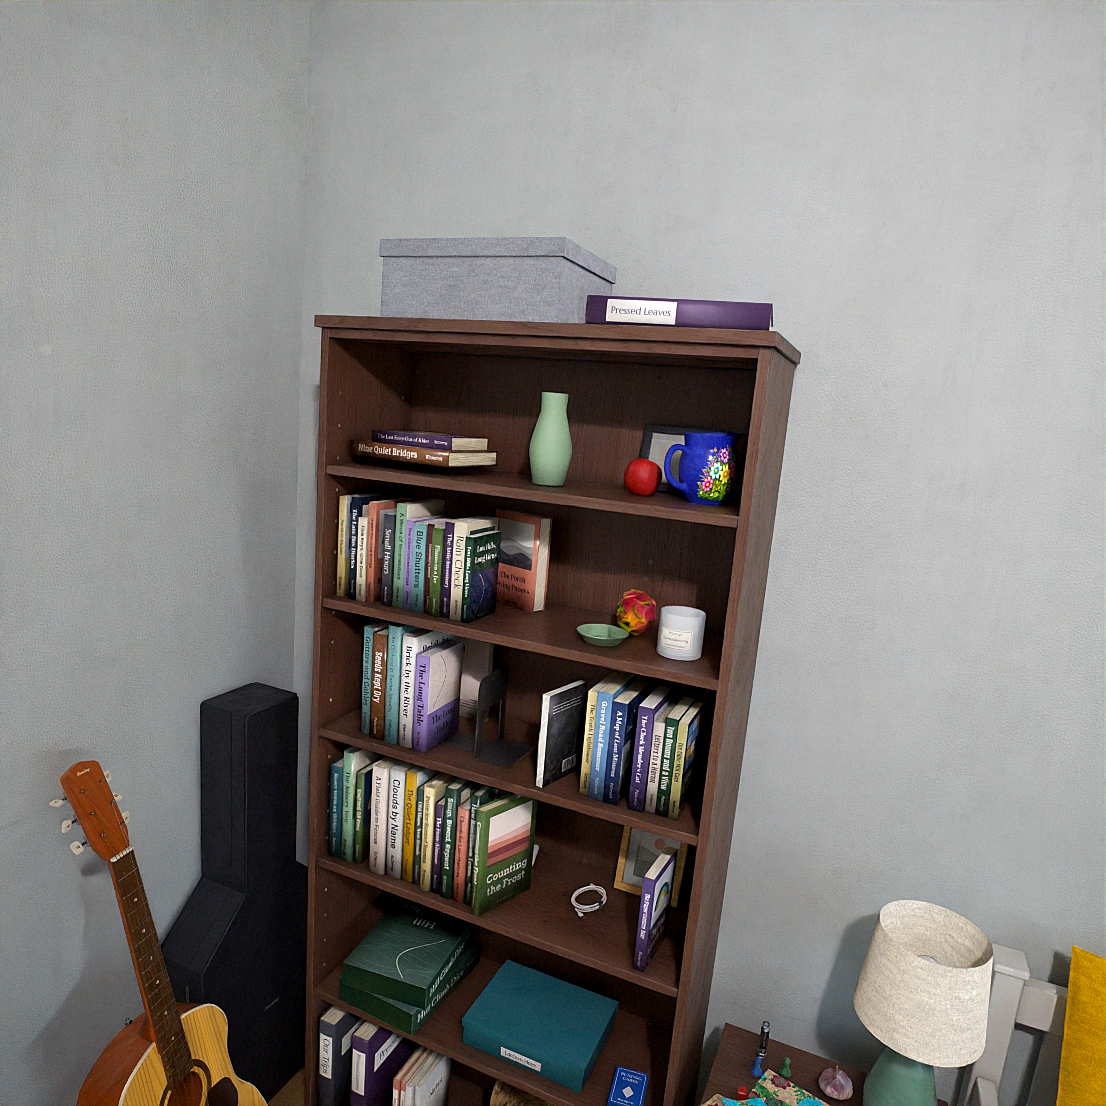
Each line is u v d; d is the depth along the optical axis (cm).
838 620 147.7
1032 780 138.0
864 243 137.2
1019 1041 144.6
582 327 126.0
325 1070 176.5
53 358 134.2
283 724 179.0
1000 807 140.7
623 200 153.2
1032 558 133.4
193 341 160.4
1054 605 133.0
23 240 126.6
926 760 144.7
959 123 129.0
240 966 177.0
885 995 125.1
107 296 141.6
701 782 151.8
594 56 151.6
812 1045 161.1
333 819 167.1
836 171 137.4
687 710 139.6
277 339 181.7
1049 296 127.3
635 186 151.9
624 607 147.4
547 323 128.3
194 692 174.3
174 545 163.6
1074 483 129.5
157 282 150.6
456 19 161.9
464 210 167.1
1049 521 131.7
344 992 170.1
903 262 135.2
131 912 135.6
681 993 136.4
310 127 179.7
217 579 175.7
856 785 150.5
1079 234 124.5
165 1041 138.7
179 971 169.3
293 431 191.1
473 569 146.2
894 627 143.9
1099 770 133.5
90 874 155.8
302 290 186.7
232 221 164.8
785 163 140.6
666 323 122.1
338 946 180.2
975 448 134.7
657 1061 161.5
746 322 118.8
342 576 158.4
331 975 178.1
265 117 168.5
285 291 181.8
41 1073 151.3
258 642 190.6
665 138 148.4
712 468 131.6
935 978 120.1
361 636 171.2
